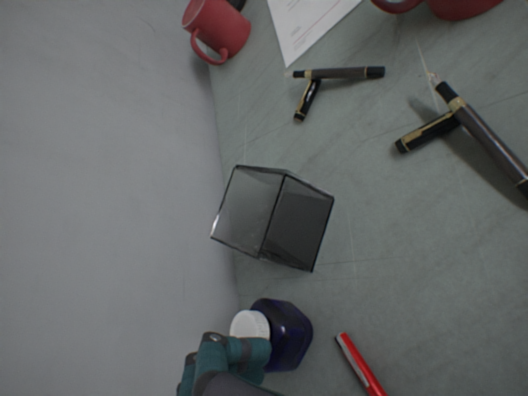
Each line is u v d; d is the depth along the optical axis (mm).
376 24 354
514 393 182
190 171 468
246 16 601
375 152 303
